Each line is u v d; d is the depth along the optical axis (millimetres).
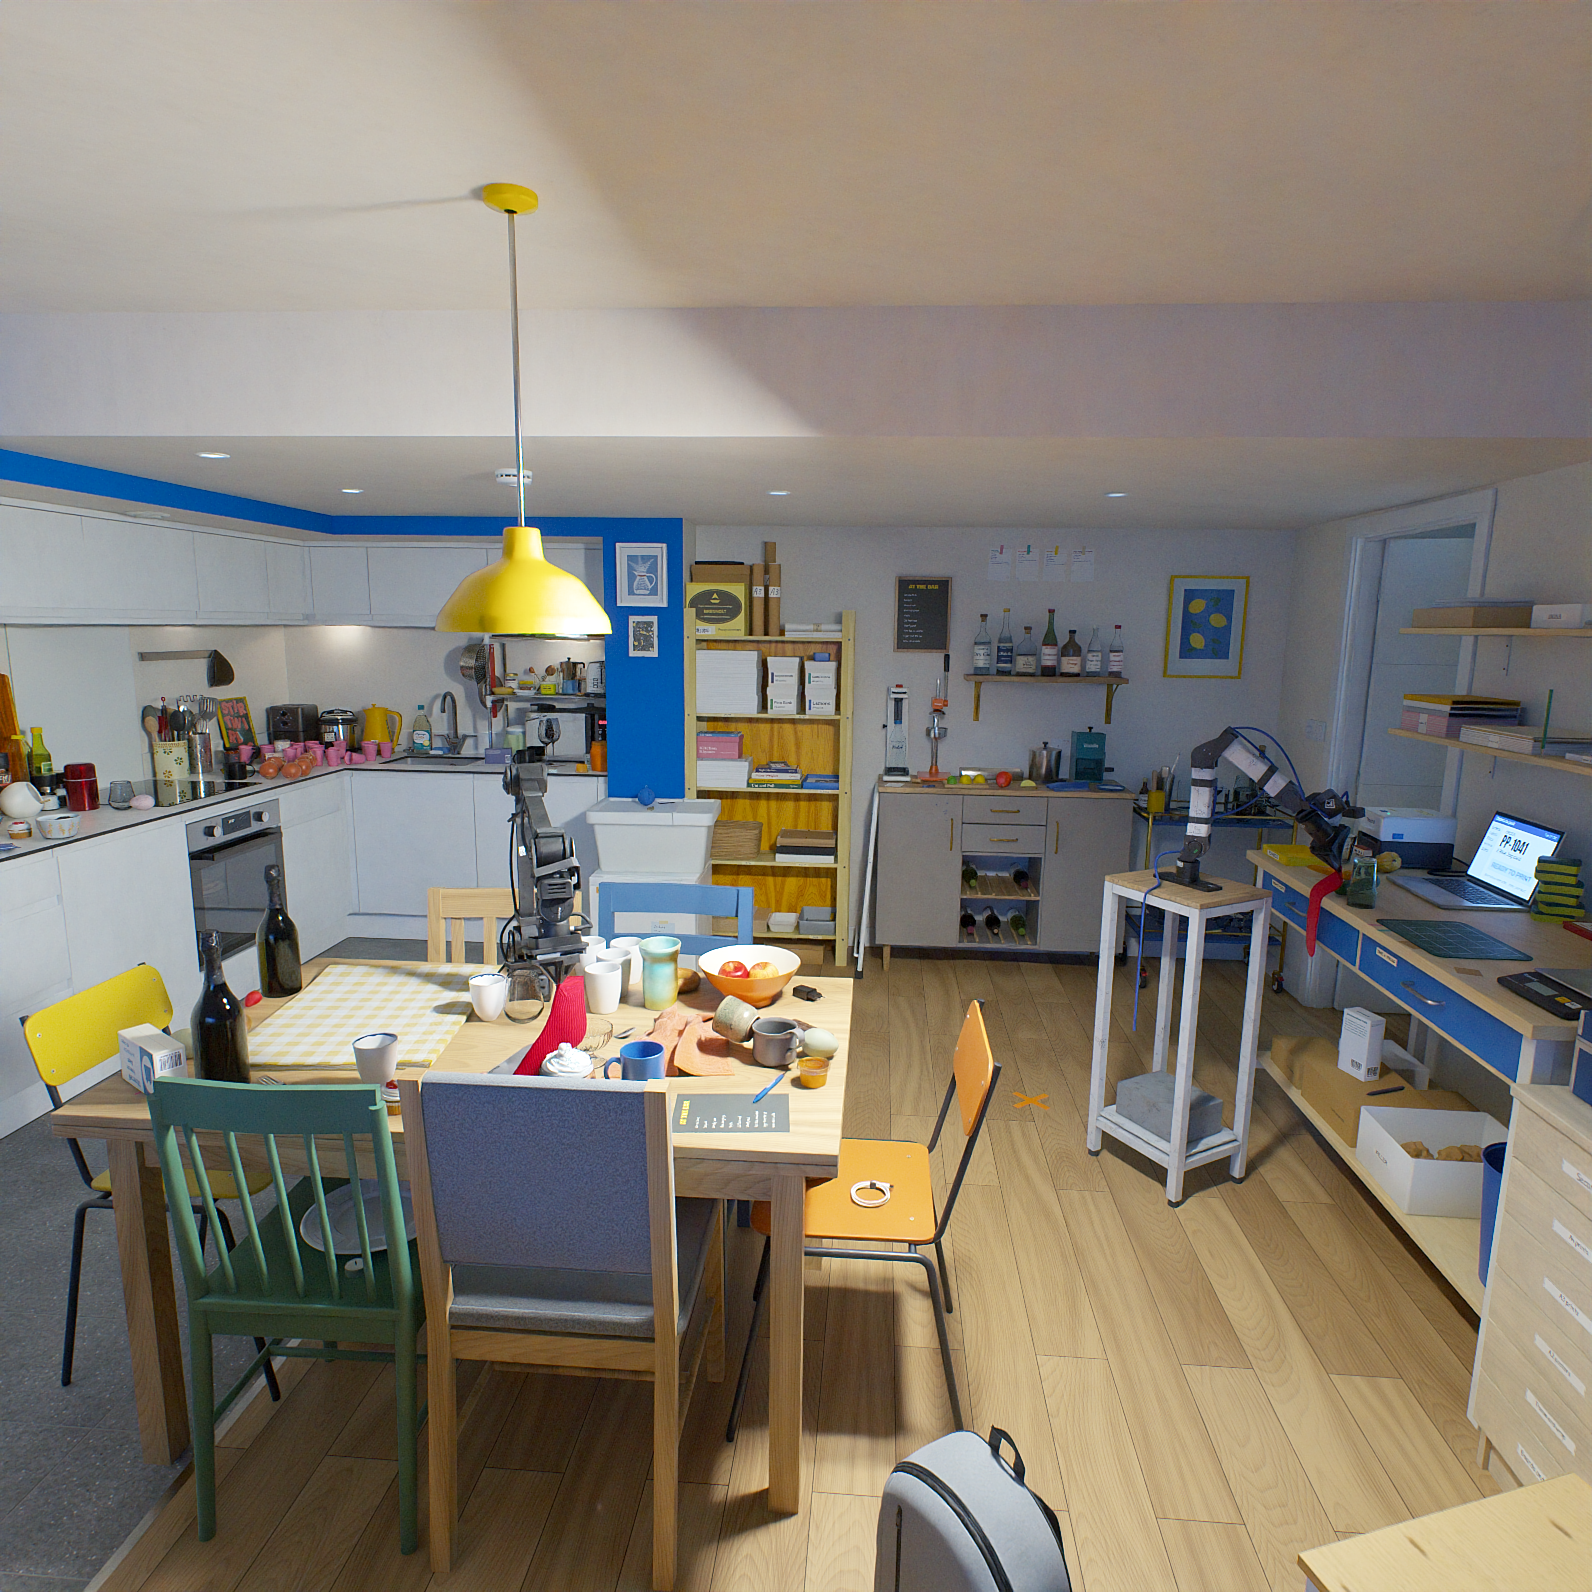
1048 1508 1416
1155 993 4521
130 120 1592
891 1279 2514
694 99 1504
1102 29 1313
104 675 4223
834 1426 2050
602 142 1643
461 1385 2145
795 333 2487
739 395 2523
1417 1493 1910
